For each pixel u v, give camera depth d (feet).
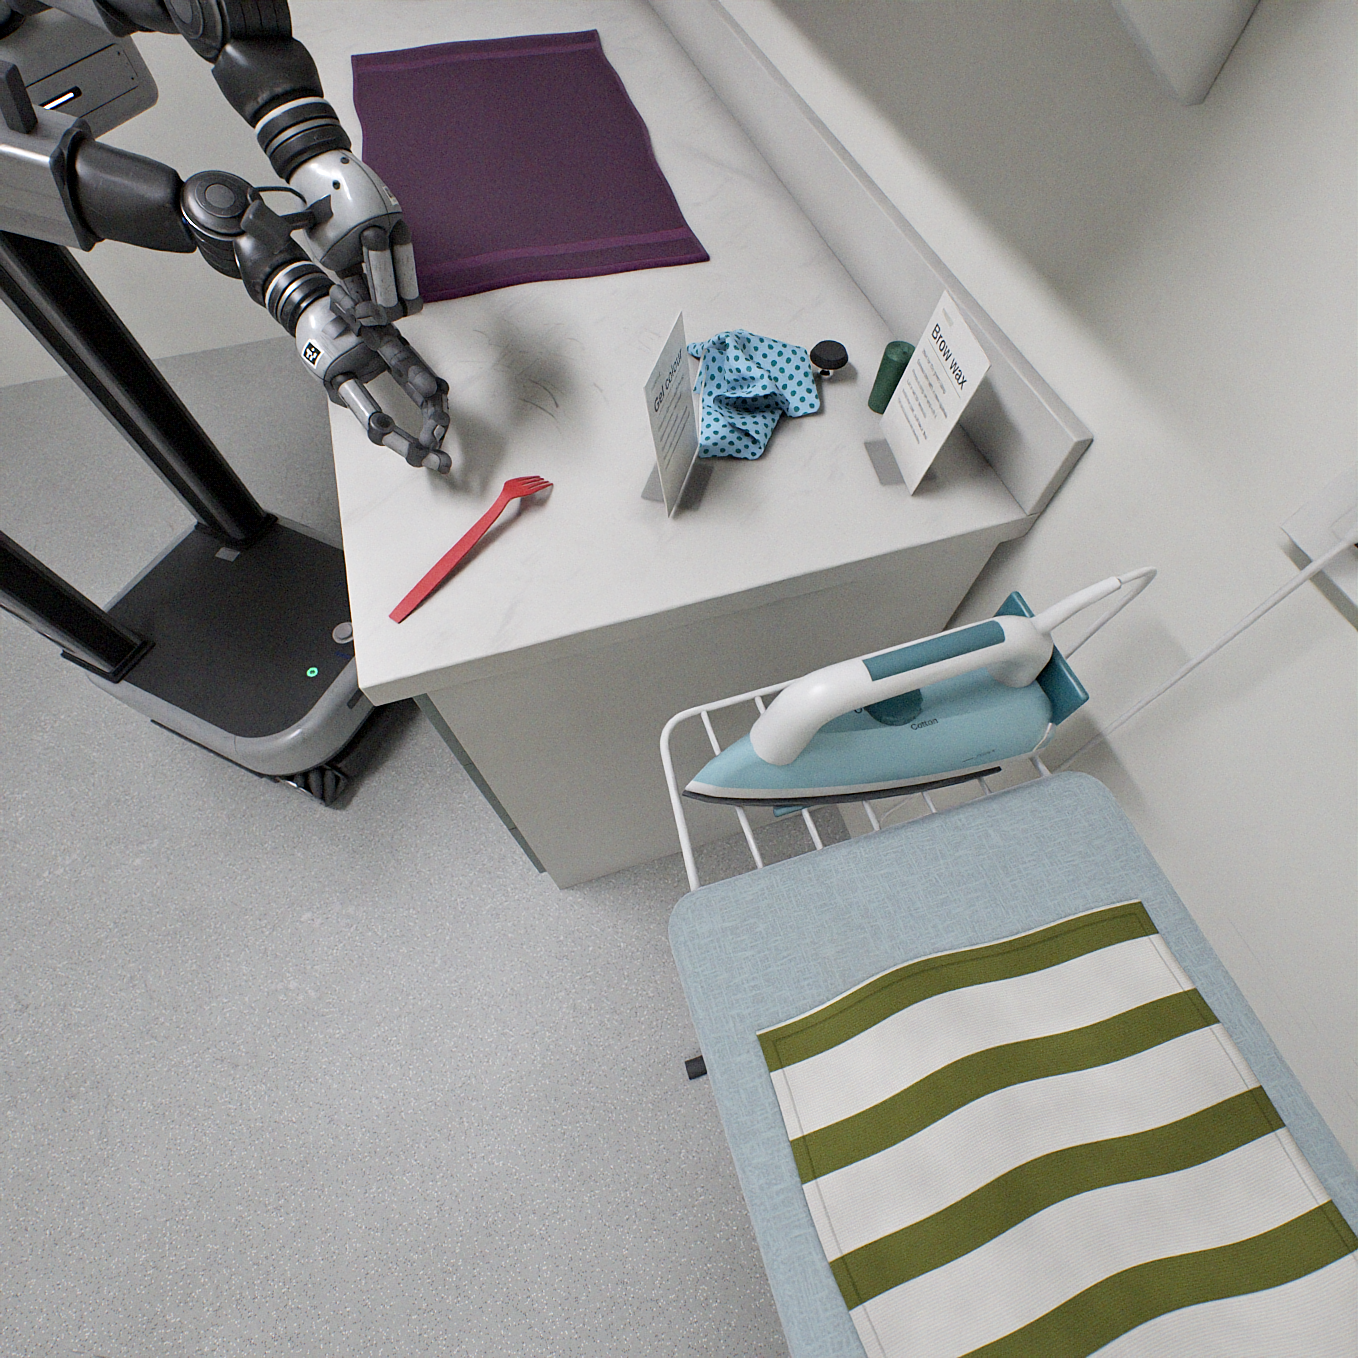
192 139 5.621
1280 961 1.753
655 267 2.731
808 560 2.030
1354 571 1.300
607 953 4.265
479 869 4.509
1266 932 1.770
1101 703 2.112
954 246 2.202
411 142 3.171
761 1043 1.476
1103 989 1.533
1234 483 1.546
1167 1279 1.293
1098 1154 1.386
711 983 1.537
